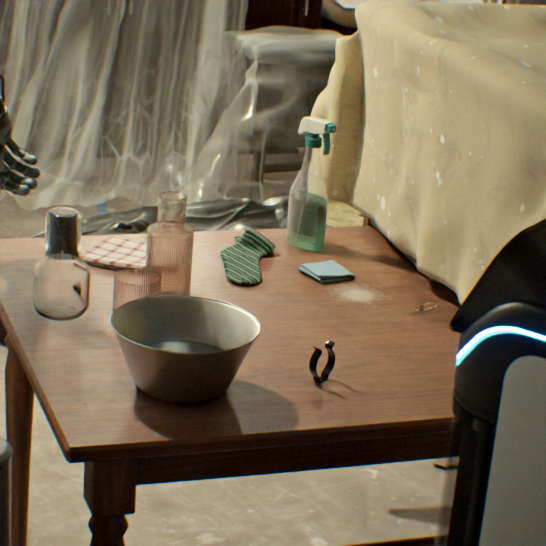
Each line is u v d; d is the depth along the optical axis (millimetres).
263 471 2695
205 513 3876
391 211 3412
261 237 3379
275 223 4903
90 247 3345
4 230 5683
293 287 3217
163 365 2604
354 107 3601
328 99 3633
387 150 3427
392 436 2666
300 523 3865
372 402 2729
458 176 3096
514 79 2894
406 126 3337
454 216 3122
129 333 2746
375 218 3540
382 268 3361
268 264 3331
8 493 2759
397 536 3838
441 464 4201
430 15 3459
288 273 3290
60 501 3871
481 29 3493
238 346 2752
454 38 3311
